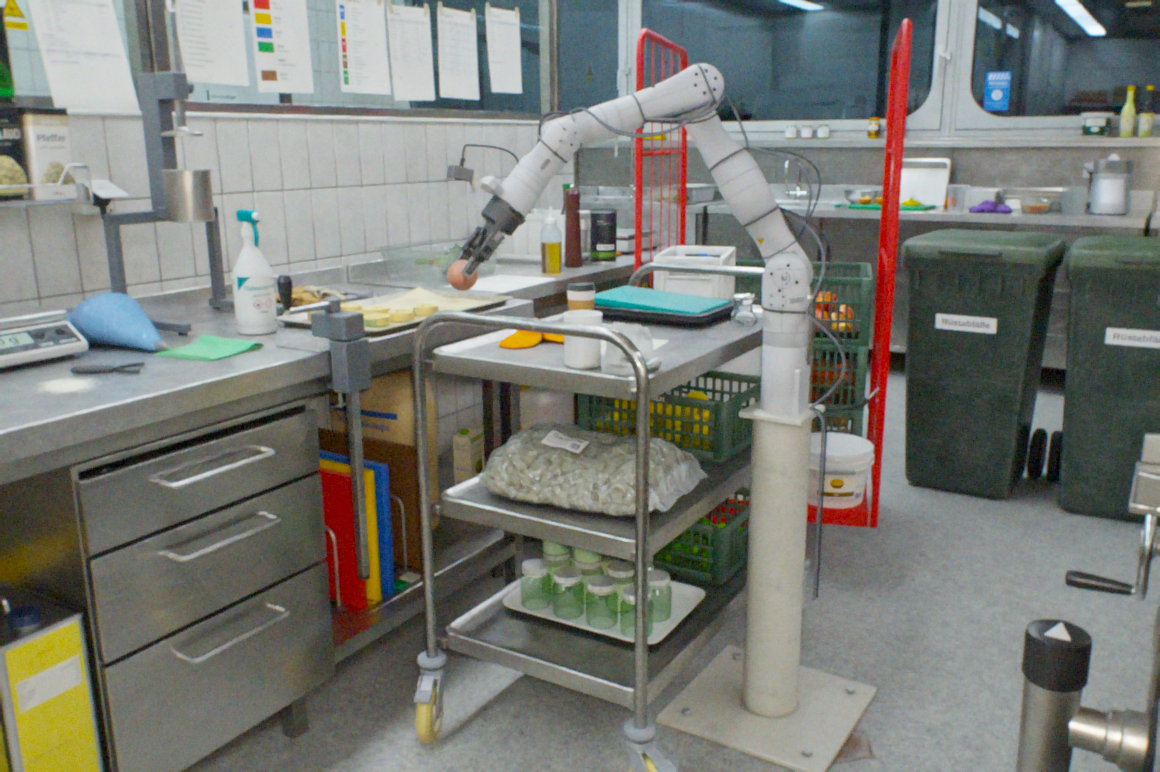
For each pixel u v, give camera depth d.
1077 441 3.309
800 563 2.122
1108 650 2.492
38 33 2.202
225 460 1.803
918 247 3.402
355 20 3.047
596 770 2.030
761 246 2.049
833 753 2.059
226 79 2.665
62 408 1.559
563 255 3.290
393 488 2.484
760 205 1.988
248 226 2.116
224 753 2.094
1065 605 2.733
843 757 2.067
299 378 1.920
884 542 3.167
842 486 2.842
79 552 1.605
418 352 1.963
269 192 2.711
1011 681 2.352
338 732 2.166
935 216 5.021
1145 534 1.345
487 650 2.068
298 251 2.825
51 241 2.205
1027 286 3.259
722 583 2.348
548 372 1.836
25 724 1.554
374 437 2.664
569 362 1.867
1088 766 2.032
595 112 1.910
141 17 2.418
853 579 2.903
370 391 2.633
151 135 2.247
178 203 2.207
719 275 2.766
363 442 2.506
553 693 2.313
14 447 1.456
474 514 2.008
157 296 2.413
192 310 2.466
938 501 3.522
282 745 2.120
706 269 2.570
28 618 1.562
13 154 2.021
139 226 2.386
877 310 3.366
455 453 3.036
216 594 1.822
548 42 3.920
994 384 3.403
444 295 2.640
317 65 6.892
